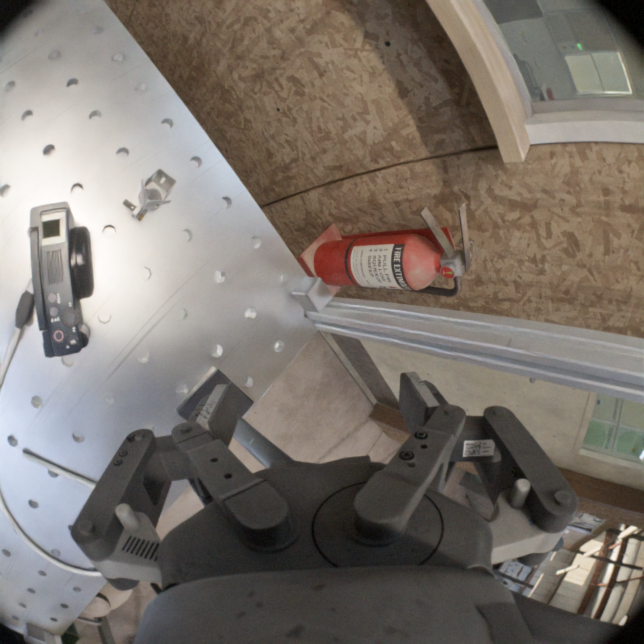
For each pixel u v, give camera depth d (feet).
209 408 0.411
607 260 1.128
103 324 0.764
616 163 0.773
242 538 0.201
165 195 0.818
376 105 1.431
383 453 6.677
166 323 0.885
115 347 0.794
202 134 0.846
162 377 0.896
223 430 0.425
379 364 4.747
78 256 0.557
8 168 0.487
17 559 0.519
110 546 0.186
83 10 0.431
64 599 0.616
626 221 0.907
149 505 0.282
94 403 0.764
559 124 0.855
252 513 0.201
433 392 0.438
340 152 1.871
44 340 0.528
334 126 1.721
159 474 0.334
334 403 5.468
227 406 0.459
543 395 2.656
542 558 0.182
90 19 0.459
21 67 0.380
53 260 0.515
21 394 0.610
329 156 1.956
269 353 1.127
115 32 0.544
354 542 0.198
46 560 0.606
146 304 0.839
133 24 1.595
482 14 0.735
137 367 0.843
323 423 5.375
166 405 0.912
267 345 1.118
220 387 0.474
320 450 5.430
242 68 1.666
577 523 9.935
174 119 0.778
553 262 1.419
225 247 0.969
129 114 0.685
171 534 0.203
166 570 0.168
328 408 5.396
